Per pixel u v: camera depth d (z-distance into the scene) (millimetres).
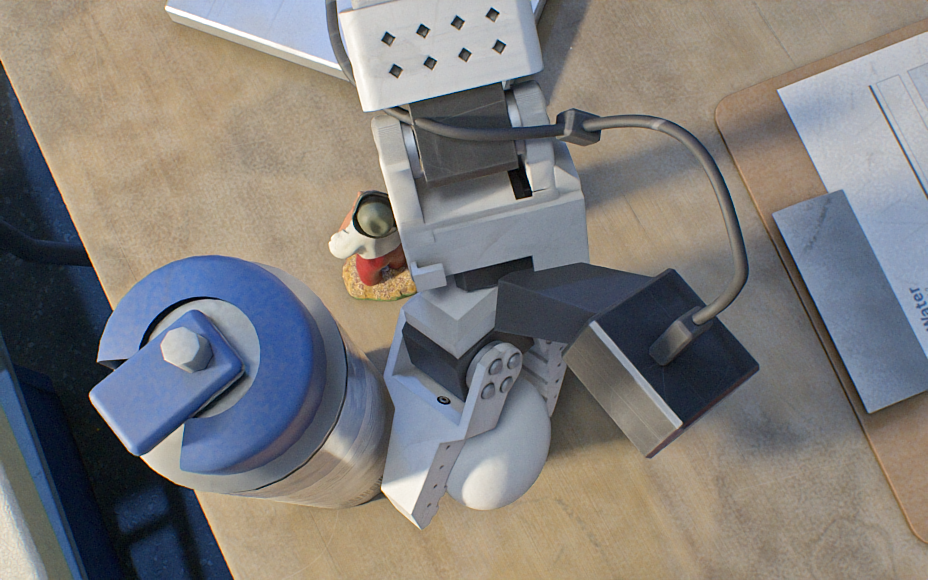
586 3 531
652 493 476
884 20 522
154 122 526
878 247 493
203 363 265
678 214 504
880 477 473
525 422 400
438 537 475
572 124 309
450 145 311
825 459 476
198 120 525
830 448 477
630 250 501
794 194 501
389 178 316
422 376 394
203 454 270
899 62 513
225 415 270
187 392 267
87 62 535
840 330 477
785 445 478
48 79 534
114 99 530
